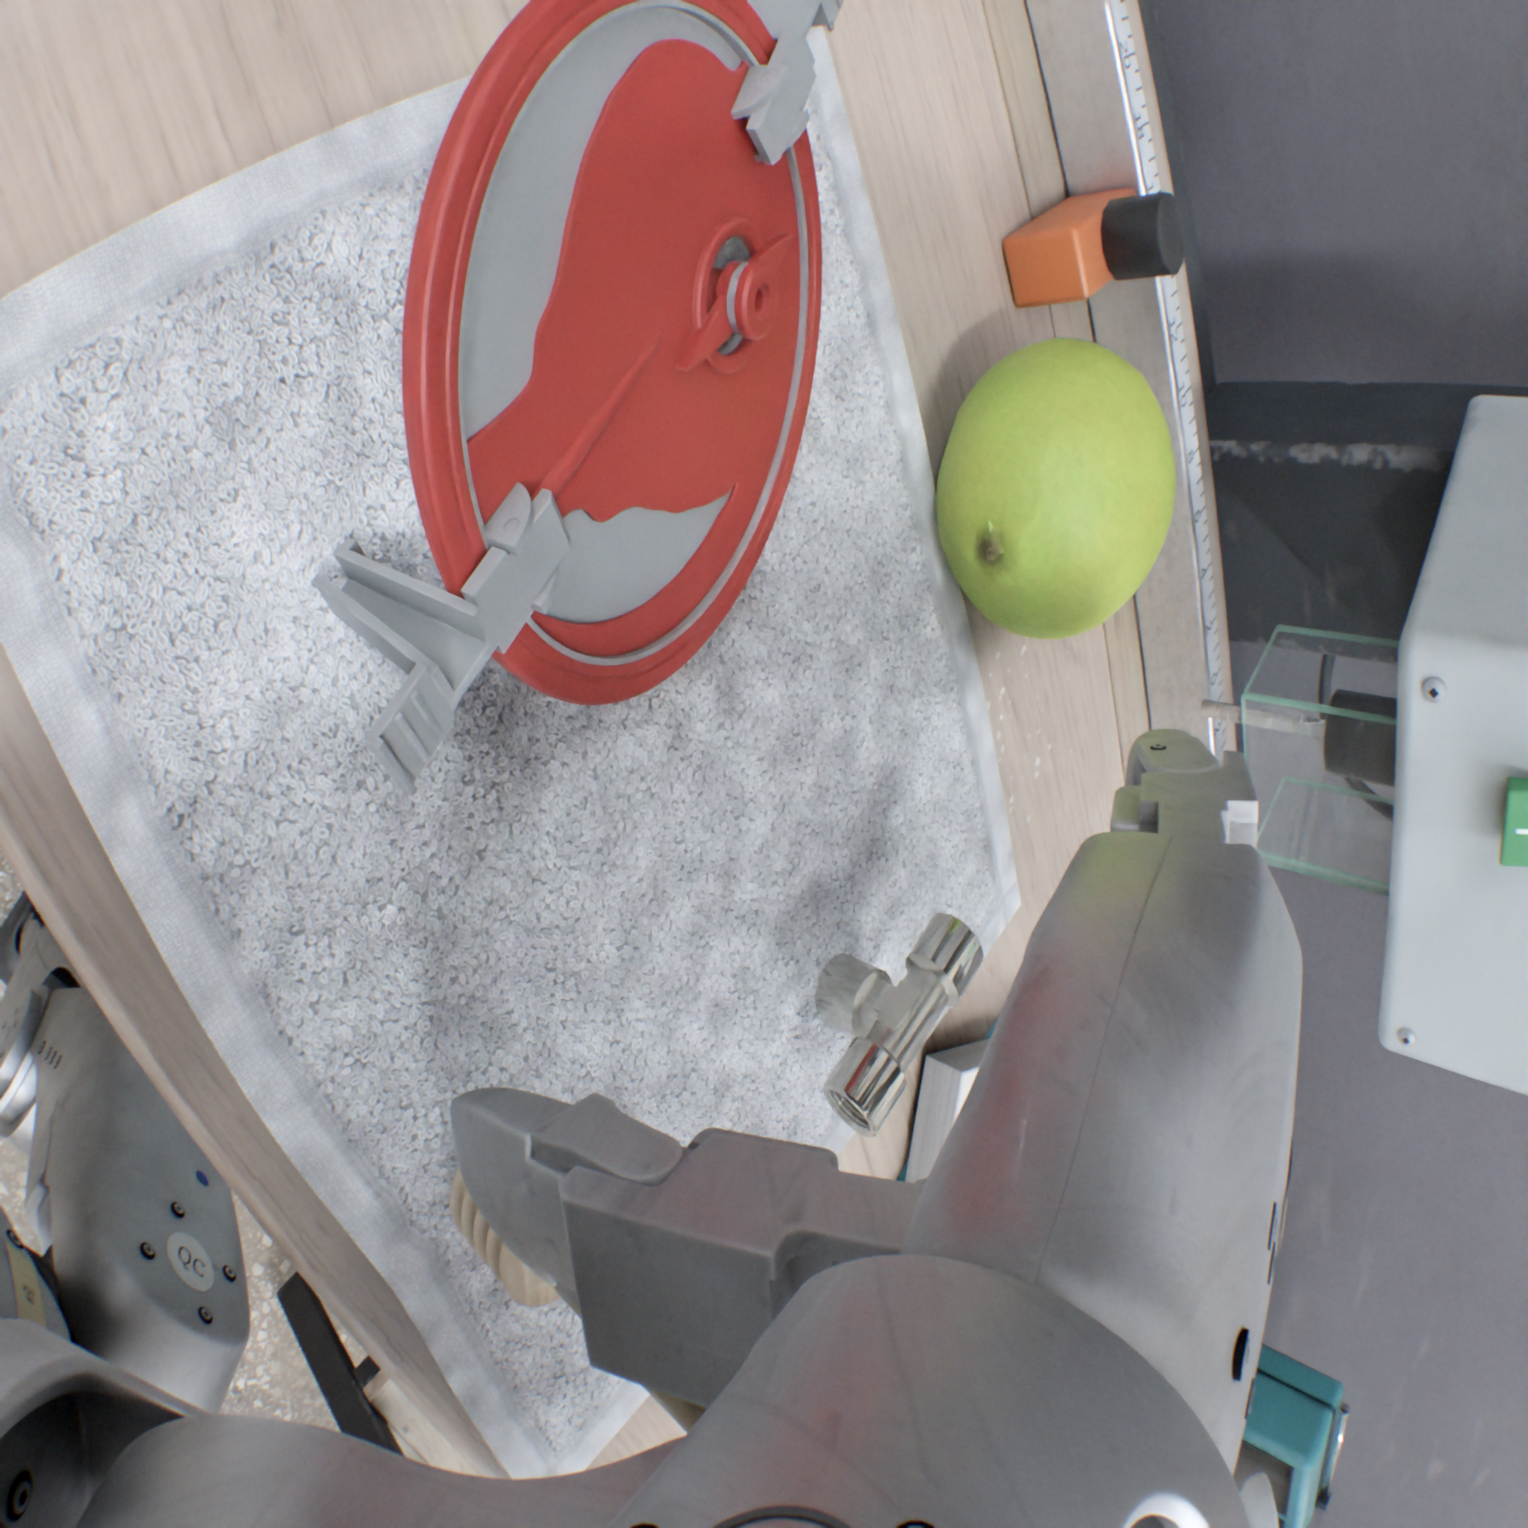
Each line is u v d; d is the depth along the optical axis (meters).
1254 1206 0.092
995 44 0.267
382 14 0.147
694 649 0.198
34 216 0.116
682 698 0.212
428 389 0.122
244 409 0.141
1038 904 0.343
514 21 0.117
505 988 0.190
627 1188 0.129
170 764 0.140
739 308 0.170
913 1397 0.068
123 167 0.124
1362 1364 0.852
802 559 0.231
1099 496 0.222
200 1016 0.148
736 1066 0.239
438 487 0.128
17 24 0.107
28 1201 0.385
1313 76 0.403
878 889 0.268
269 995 0.156
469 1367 0.194
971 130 0.263
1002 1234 0.091
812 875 0.249
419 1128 0.180
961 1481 0.061
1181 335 0.309
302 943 0.160
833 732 0.247
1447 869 0.242
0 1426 0.057
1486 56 0.335
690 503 0.185
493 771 0.182
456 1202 0.183
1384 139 0.393
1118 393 0.227
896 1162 0.302
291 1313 1.006
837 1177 0.127
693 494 0.185
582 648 0.169
